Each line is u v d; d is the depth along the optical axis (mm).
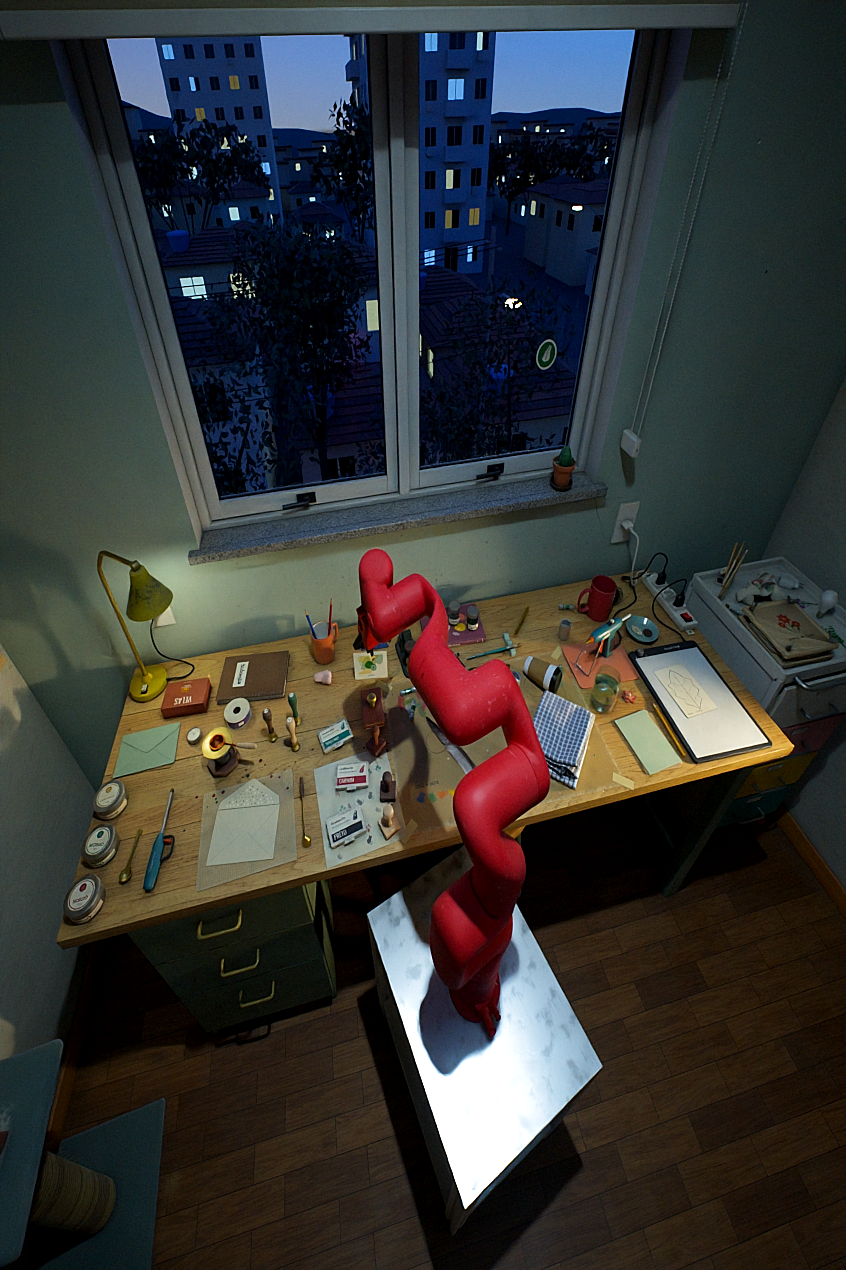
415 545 1465
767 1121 1329
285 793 1168
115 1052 1473
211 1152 1322
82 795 1650
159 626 1423
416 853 1089
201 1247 1209
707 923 1659
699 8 882
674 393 1378
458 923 745
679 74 999
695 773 1175
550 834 1882
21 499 1152
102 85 885
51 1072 961
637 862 1802
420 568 1515
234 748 1226
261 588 1429
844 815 1626
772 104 1051
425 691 754
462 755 1222
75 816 1598
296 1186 1274
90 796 1698
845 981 1536
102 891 1012
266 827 1111
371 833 1096
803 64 1025
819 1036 1447
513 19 836
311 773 1204
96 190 907
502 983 1063
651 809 1762
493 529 1496
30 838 1374
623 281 1249
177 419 1201
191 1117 1370
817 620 1467
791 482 1661
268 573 1406
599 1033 1468
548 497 1442
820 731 1499
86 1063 1458
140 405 1099
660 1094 1372
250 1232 1223
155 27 753
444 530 1459
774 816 1893
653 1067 1412
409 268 1148
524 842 1865
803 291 1298
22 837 1343
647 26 880
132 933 1041
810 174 1144
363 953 1630
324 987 1433
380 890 1763
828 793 1674
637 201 1163
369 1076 1418
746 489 1633
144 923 1000
